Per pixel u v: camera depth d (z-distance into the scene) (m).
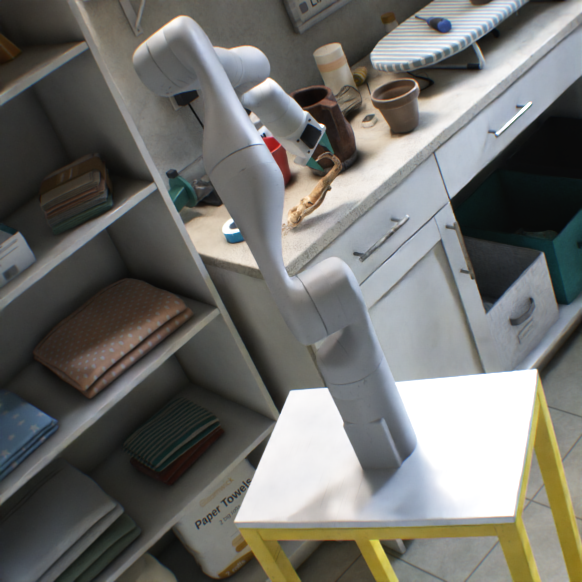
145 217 1.988
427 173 2.077
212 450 2.177
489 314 2.432
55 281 2.128
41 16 1.754
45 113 2.031
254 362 2.193
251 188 1.250
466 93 2.197
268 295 1.925
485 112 2.179
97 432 2.275
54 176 1.867
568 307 2.682
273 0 2.420
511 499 1.227
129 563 1.968
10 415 1.886
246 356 2.086
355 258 1.973
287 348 2.019
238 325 2.125
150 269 2.149
